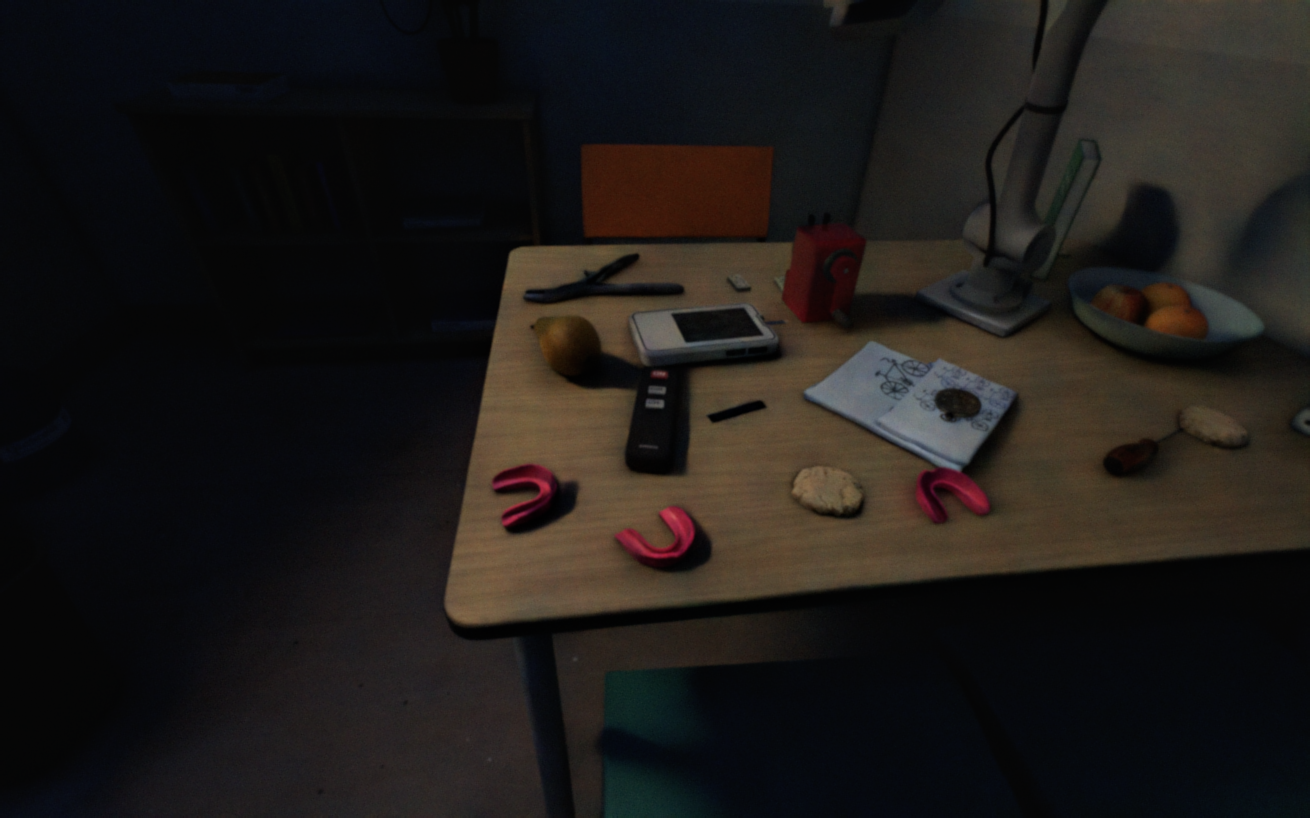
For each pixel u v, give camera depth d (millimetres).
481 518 562
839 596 519
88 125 1783
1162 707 739
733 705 715
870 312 928
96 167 1848
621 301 924
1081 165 946
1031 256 851
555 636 1258
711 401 725
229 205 1808
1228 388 795
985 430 673
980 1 1536
